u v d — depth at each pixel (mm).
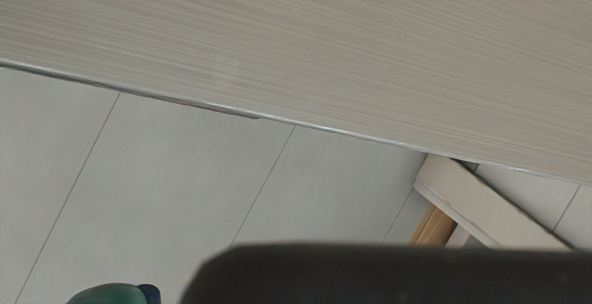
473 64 550
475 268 51
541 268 51
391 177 2122
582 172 642
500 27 548
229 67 467
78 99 1662
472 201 2090
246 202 1945
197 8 445
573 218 2000
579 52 591
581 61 596
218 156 1863
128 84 444
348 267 50
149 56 443
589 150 636
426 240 2266
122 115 1719
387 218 2169
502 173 2077
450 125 561
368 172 2081
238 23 460
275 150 1927
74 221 1760
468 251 52
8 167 1648
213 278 50
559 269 51
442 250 52
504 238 2051
